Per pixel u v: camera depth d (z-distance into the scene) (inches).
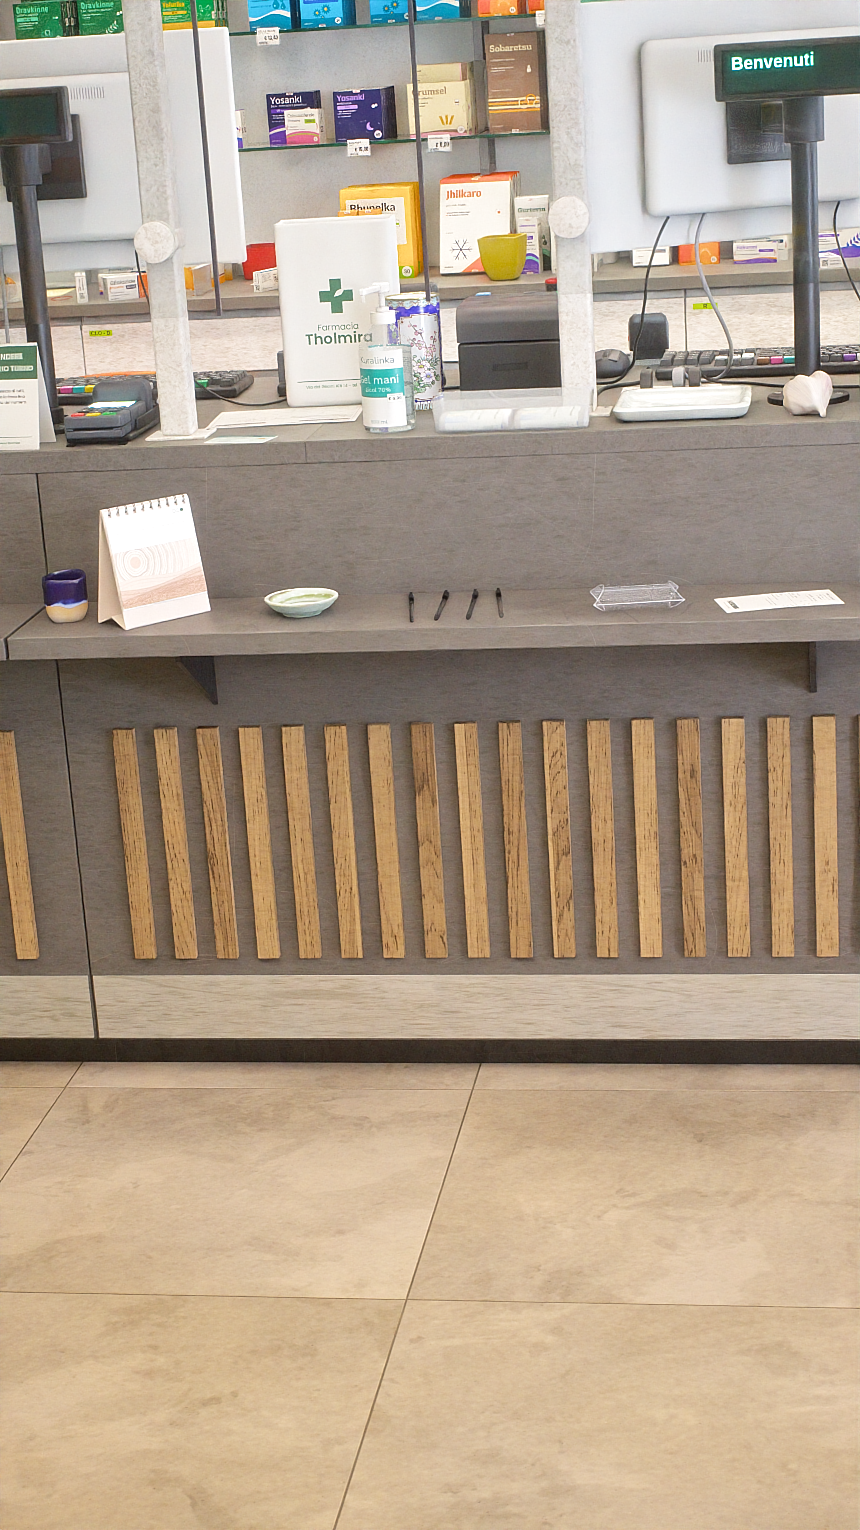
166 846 136.56
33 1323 115.86
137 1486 102.25
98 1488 102.29
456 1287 116.66
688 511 127.28
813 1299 113.52
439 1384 108.44
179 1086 141.06
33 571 133.55
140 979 139.67
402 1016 137.93
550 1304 114.57
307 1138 133.38
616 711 130.99
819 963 133.44
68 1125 136.90
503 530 129.02
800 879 132.20
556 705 131.38
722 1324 111.87
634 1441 103.17
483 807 133.68
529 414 127.89
